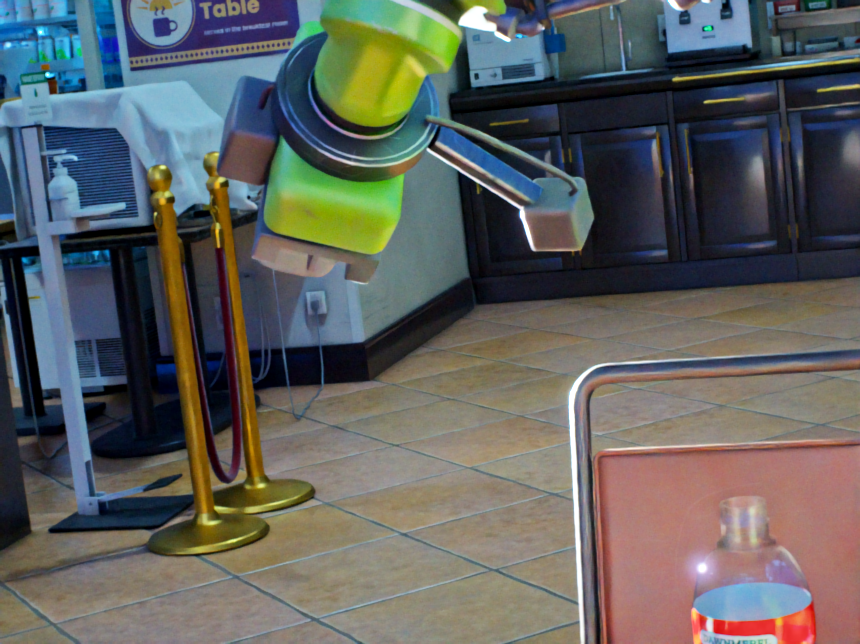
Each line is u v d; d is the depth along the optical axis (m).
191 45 6.583
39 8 6.787
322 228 0.749
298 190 0.734
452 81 8.044
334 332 6.626
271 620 3.933
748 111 7.622
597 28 8.446
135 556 4.585
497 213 7.998
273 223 0.750
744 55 7.601
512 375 6.388
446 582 4.062
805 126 7.574
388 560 4.284
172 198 4.537
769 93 7.586
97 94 5.424
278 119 0.742
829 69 7.503
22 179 5.552
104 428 6.301
